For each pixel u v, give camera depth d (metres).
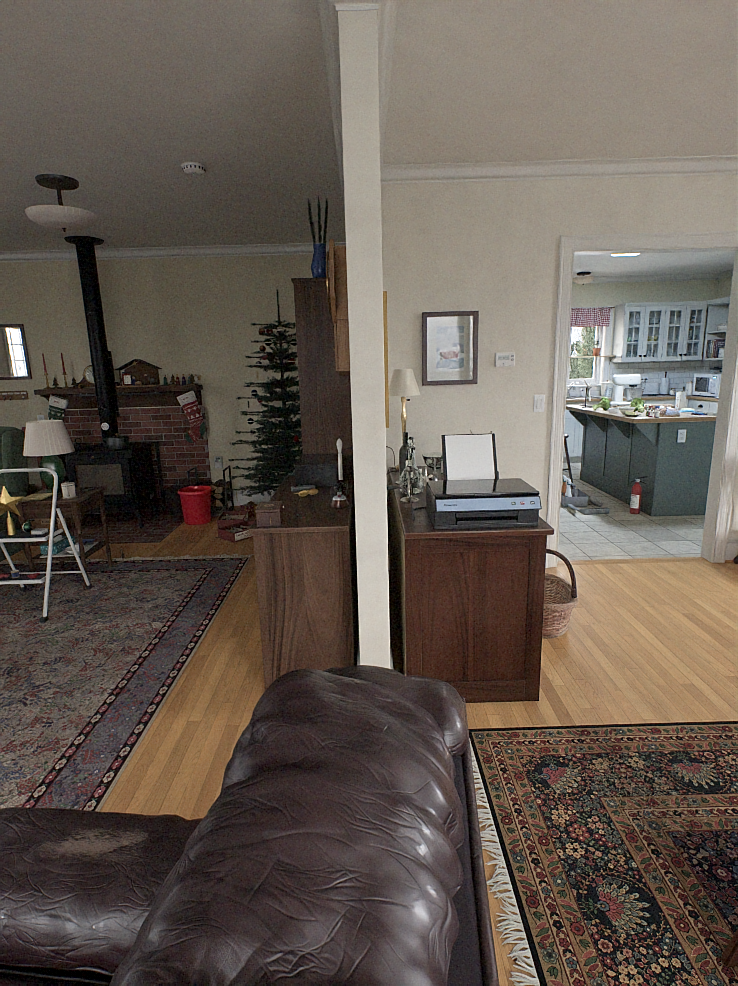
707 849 1.637
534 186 3.387
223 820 0.533
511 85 2.394
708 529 3.965
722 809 1.780
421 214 3.417
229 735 2.218
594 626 3.044
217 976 0.412
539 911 1.466
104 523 4.096
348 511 2.548
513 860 1.619
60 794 1.923
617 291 7.960
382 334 1.952
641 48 2.137
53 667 2.763
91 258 4.906
